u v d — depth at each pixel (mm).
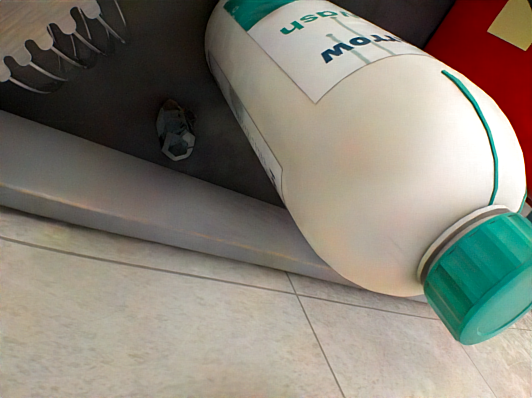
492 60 258
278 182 149
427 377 329
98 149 276
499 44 255
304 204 128
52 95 251
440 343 398
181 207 279
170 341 207
